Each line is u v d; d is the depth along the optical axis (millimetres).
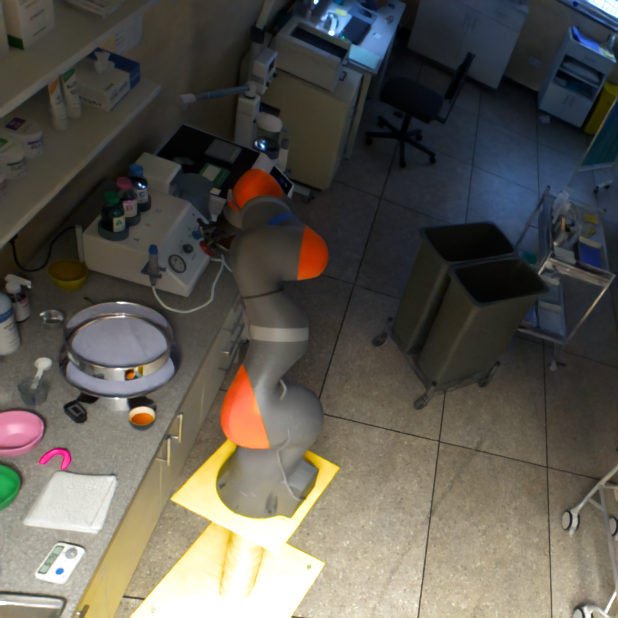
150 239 1949
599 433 3830
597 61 6289
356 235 3993
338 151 3960
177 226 2048
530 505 3230
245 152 2647
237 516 1679
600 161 5657
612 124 5252
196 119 3061
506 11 5845
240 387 1438
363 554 2655
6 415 1534
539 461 3456
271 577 2414
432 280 2960
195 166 2452
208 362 2265
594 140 5240
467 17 5872
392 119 5166
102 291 1935
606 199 6061
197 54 2803
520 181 5489
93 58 1793
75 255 1974
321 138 3816
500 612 2769
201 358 1941
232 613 2273
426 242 2872
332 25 4169
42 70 1338
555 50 6571
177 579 2263
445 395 3455
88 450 1617
